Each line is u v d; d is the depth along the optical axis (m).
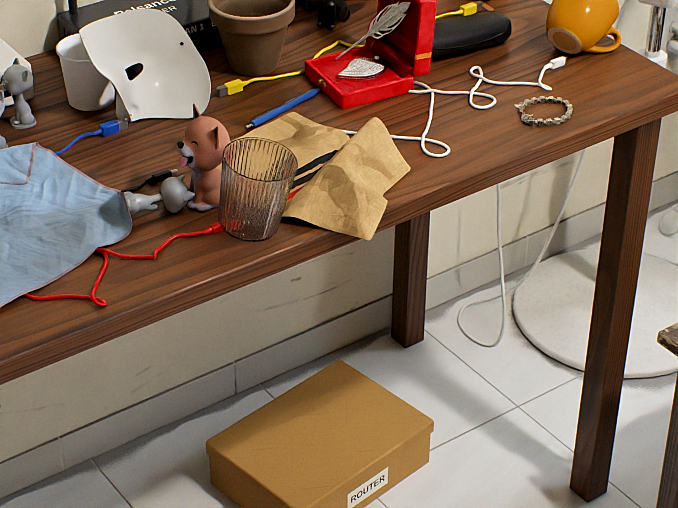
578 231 3.087
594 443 2.444
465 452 2.611
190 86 2.025
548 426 2.666
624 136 2.145
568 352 2.798
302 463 2.454
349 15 2.238
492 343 2.847
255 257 1.768
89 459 2.588
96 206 1.837
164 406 2.632
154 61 2.018
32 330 1.657
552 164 2.949
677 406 2.261
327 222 1.812
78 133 1.982
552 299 2.909
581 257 3.029
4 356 1.621
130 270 1.746
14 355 1.623
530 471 2.576
